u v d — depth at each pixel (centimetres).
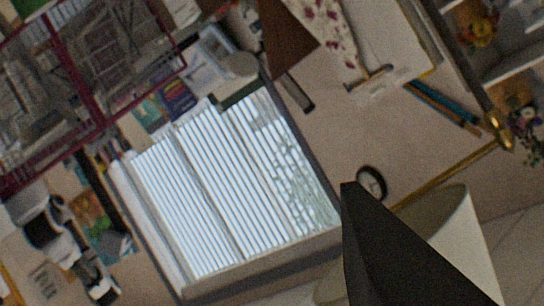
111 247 396.7
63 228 384.6
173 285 798.8
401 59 474.7
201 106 687.4
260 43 583.2
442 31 178.7
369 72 492.8
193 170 748.8
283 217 687.4
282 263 682.2
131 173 783.4
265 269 699.5
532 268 435.2
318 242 645.6
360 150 583.5
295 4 496.0
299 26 529.0
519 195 513.3
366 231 8.5
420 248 8.1
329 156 604.7
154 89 355.1
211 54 628.1
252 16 541.9
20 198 372.6
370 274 7.8
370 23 479.6
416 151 552.2
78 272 391.7
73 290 859.2
